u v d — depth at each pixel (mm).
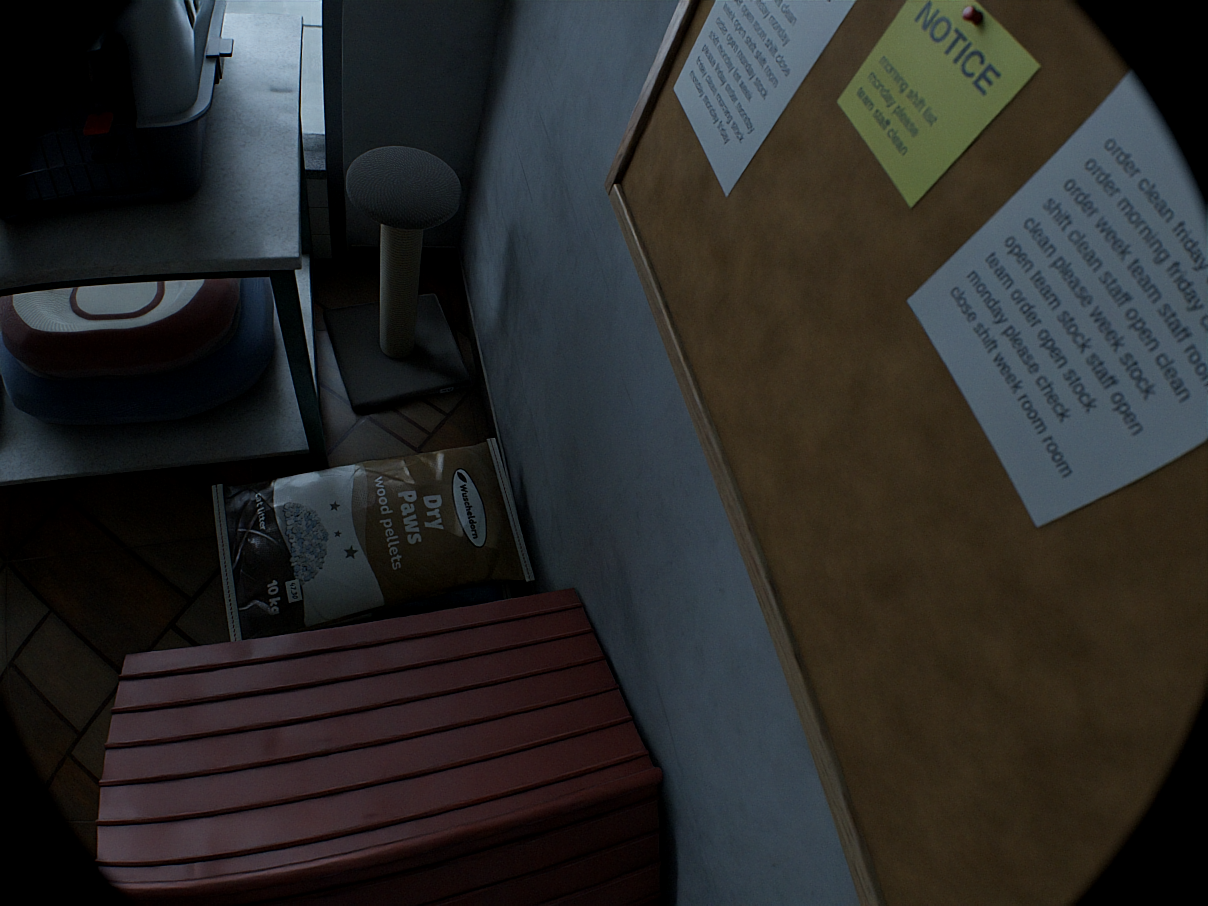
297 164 714
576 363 863
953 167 292
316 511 961
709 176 495
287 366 1153
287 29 836
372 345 1391
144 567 1032
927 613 340
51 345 804
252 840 547
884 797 379
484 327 1384
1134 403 225
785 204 416
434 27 1026
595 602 892
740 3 425
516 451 1231
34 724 834
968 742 316
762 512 479
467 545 1030
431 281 1573
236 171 676
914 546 346
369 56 1039
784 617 461
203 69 555
